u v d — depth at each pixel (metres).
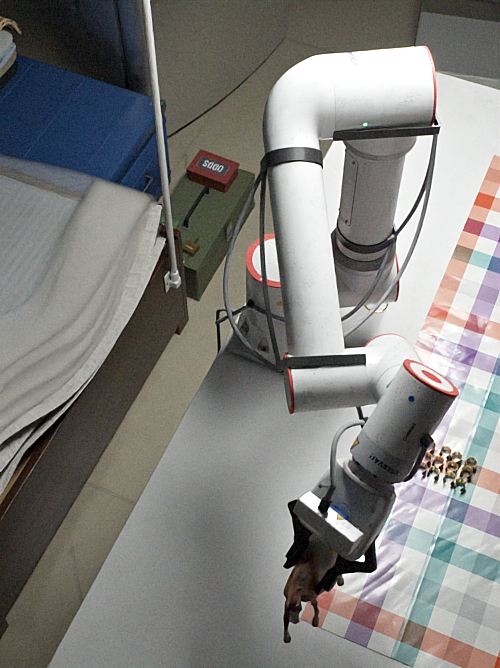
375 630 1.613
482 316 1.955
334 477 1.269
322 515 1.287
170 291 2.723
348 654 1.593
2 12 3.333
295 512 1.308
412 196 2.129
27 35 3.325
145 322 2.623
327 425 1.823
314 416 1.833
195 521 1.719
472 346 1.917
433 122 1.435
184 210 3.005
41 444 2.302
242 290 3.024
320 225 1.388
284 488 1.753
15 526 2.285
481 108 2.276
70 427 2.389
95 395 2.469
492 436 1.809
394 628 1.615
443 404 1.263
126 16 2.897
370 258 1.699
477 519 1.720
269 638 1.607
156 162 3.091
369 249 1.675
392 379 1.300
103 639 1.606
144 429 2.760
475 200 2.122
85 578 2.525
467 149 2.205
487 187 2.142
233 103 3.470
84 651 1.596
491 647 1.598
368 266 1.706
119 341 2.495
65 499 2.521
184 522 1.718
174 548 1.692
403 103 1.405
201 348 2.908
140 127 2.929
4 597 2.368
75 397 2.278
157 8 2.918
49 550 2.566
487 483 1.757
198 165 3.041
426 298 1.981
